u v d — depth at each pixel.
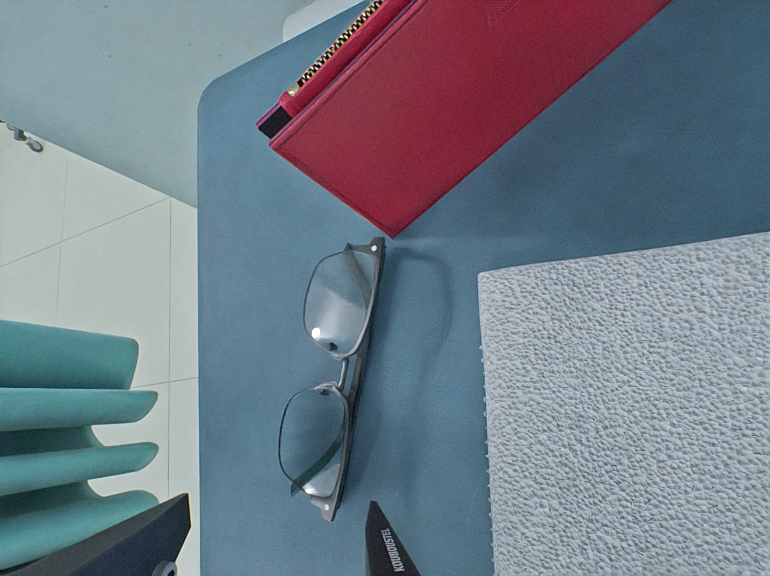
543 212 0.211
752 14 0.186
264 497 0.255
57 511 0.701
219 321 0.293
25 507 0.792
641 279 0.179
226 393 0.281
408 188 0.214
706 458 0.161
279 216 0.285
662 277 0.175
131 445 0.813
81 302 1.562
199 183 0.332
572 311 0.188
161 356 1.333
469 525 0.203
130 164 0.697
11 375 0.721
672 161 0.190
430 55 0.154
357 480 0.231
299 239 0.275
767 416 0.156
